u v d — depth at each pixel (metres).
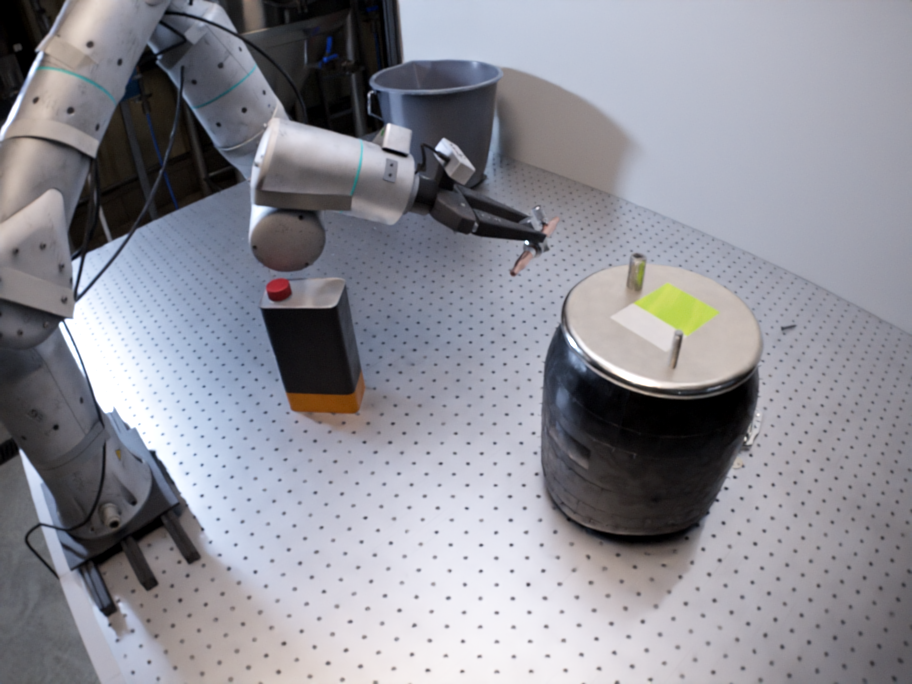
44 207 0.451
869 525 0.638
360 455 0.802
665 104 1.140
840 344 0.920
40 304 0.460
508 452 0.797
